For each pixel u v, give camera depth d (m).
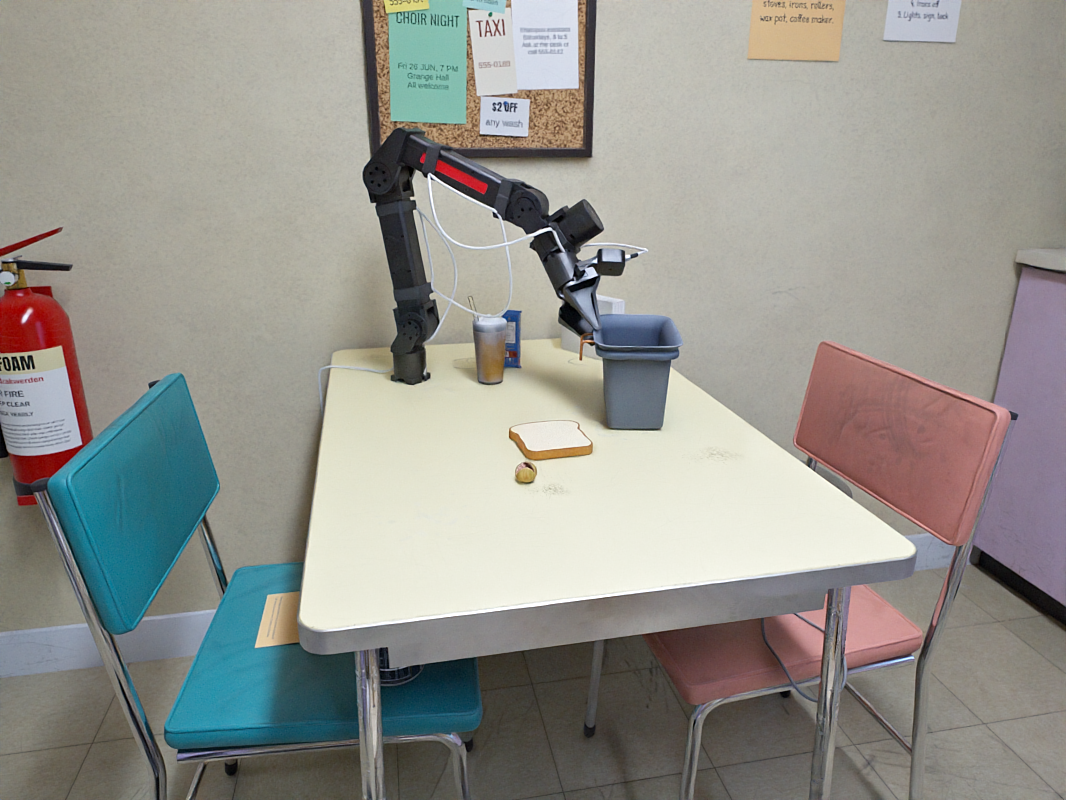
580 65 1.545
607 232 1.678
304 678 1.042
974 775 1.460
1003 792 1.422
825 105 1.683
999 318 1.954
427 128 1.526
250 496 1.713
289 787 1.430
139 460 0.991
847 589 0.868
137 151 1.447
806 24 1.614
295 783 1.439
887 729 1.300
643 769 1.472
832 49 1.642
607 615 0.749
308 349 1.632
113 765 1.479
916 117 1.734
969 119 1.761
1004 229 1.873
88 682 1.706
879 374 1.248
